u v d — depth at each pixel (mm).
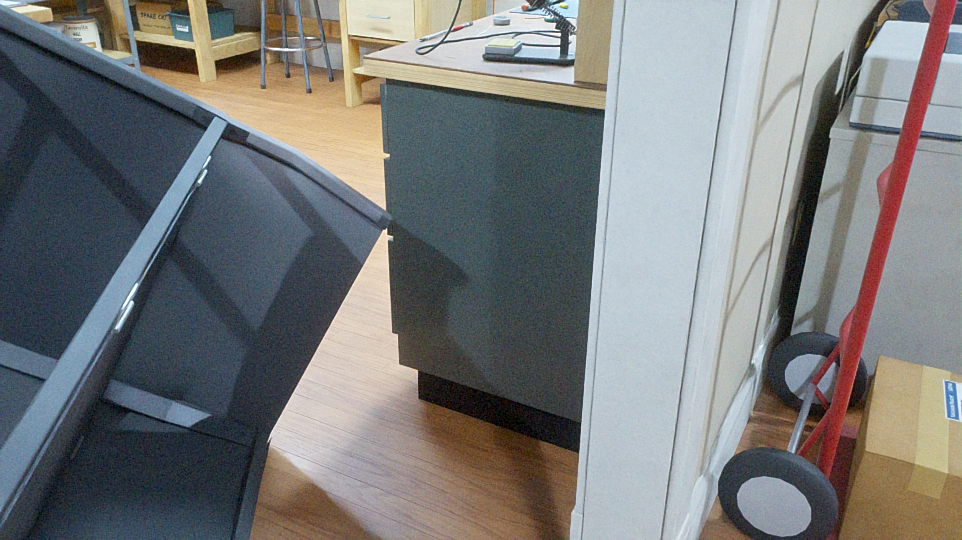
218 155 1559
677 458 1169
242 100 4198
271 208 1593
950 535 1399
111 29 4705
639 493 1220
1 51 1447
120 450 1632
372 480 1651
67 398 744
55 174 1551
